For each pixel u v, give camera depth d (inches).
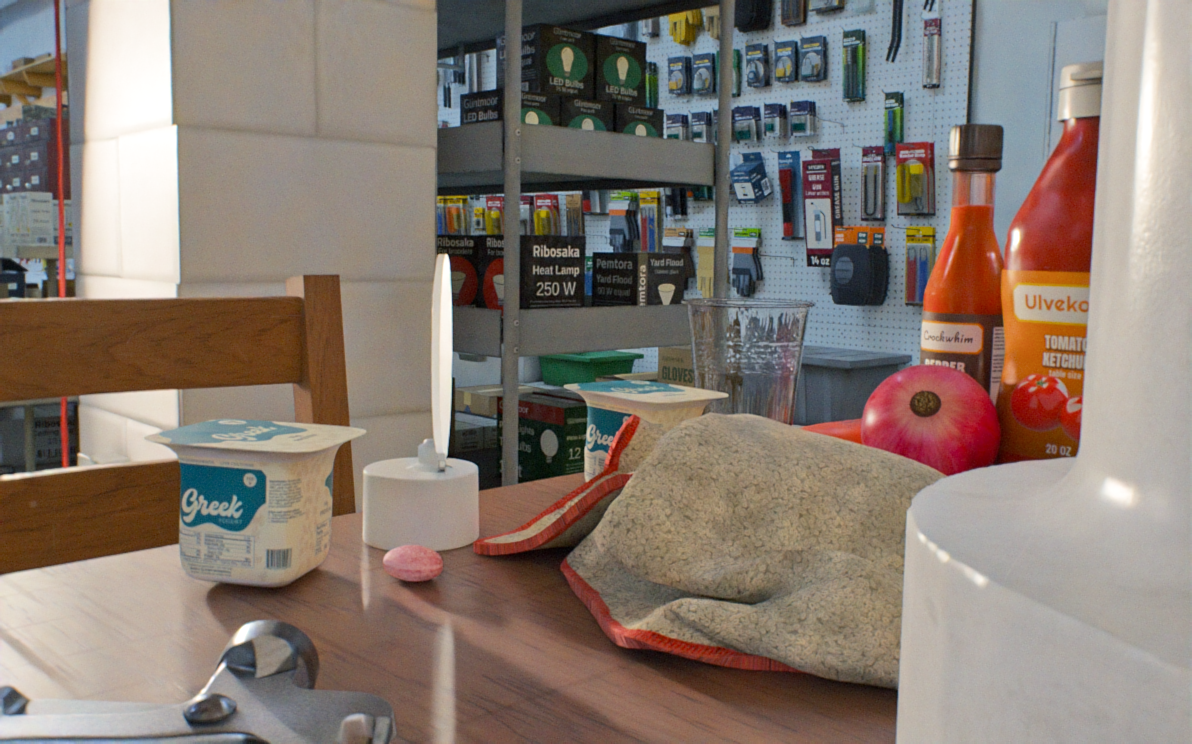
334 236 63.32
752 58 167.27
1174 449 4.92
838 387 144.88
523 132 68.30
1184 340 4.86
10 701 10.29
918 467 15.15
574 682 12.18
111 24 62.00
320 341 35.20
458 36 98.35
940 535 5.54
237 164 59.13
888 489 14.72
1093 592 4.65
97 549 31.69
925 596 5.46
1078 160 19.71
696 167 78.86
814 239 159.58
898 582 12.42
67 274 412.50
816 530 14.22
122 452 64.78
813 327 164.92
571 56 76.23
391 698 11.67
